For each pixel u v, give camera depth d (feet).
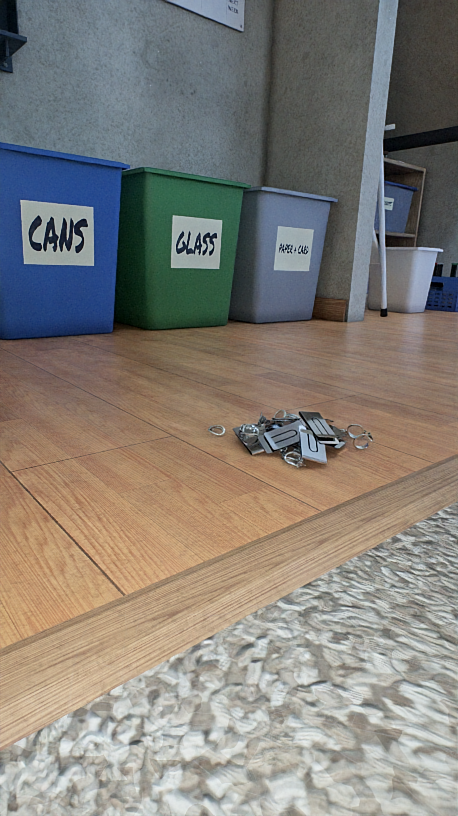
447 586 1.119
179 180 4.586
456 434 2.139
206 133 6.206
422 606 1.049
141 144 5.711
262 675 0.859
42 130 5.026
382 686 0.846
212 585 1.061
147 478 1.600
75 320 4.352
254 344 4.292
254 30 6.293
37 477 1.578
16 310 4.016
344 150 5.909
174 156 6.006
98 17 5.108
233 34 6.121
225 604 1.011
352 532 1.292
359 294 6.266
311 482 1.615
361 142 5.720
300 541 1.242
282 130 6.589
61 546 1.209
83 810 0.640
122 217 4.829
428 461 1.828
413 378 3.196
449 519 1.419
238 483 1.588
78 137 5.260
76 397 2.486
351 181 5.898
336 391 2.794
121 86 5.417
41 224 3.943
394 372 3.357
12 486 1.511
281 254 5.652
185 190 4.655
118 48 5.304
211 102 6.149
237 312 5.910
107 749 0.720
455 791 0.680
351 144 5.824
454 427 2.233
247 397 2.602
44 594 1.036
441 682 0.858
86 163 4.024
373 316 7.095
